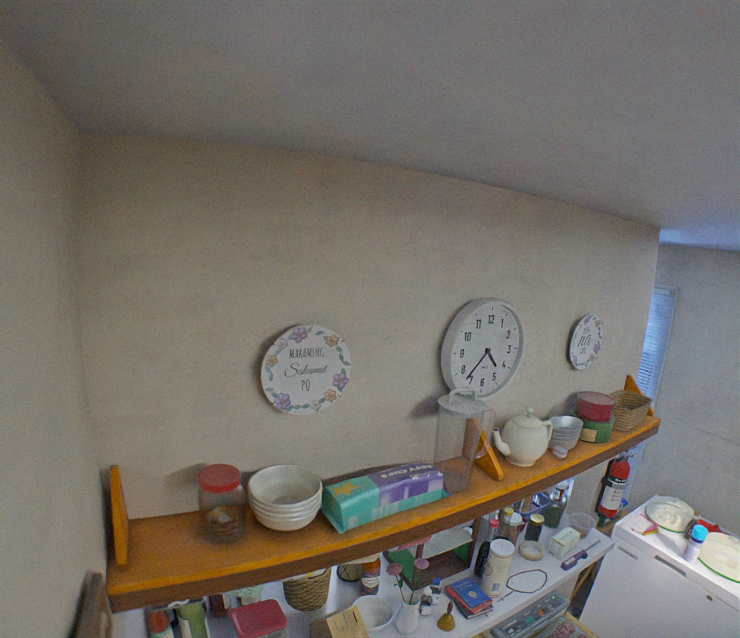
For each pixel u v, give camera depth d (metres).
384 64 0.337
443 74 0.348
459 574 1.356
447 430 1.059
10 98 0.285
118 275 0.632
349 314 0.857
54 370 0.440
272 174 0.726
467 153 0.663
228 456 0.787
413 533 0.822
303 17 0.257
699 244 1.814
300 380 0.812
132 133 0.582
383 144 0.651
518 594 1.246
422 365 0.975
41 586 0.303
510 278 1.063
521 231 1.052
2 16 0.235
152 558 0.615
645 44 0.235
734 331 1.895
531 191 0.989
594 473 1.603
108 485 0.677
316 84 0.395
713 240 1.503
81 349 0.612
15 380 0.308
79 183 0.572
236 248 0.722
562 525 1.634
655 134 0.413
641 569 1.812
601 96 0.341
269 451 0.829
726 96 0.284
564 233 1.141
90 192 0.584
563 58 0.281
